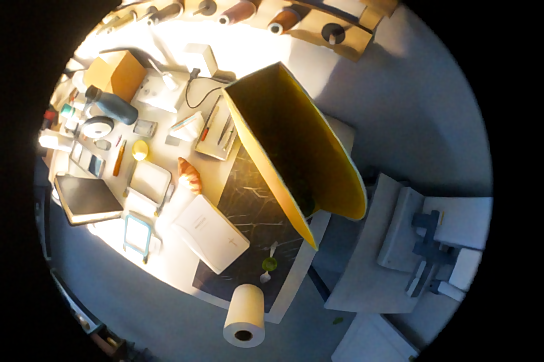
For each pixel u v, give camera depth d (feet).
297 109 0.982
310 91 1.564
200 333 4.570
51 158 1.843
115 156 1.797
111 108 1.325
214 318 4.604
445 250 2.807
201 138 1.799
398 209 2.250
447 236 1.410
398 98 1.041
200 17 0.760
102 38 1.018
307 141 1.141
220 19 0.589
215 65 1.575
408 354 1.697
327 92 1.464
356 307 2.341
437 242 1.784
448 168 1.379
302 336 4.603
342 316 4.639
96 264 4.588
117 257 4.624
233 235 1.666
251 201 1.790
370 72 0.965
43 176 3.844
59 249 4.540
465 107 0.579
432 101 0.811
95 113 1.371
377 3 0.348
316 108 0.782
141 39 1.185
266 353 4.562
